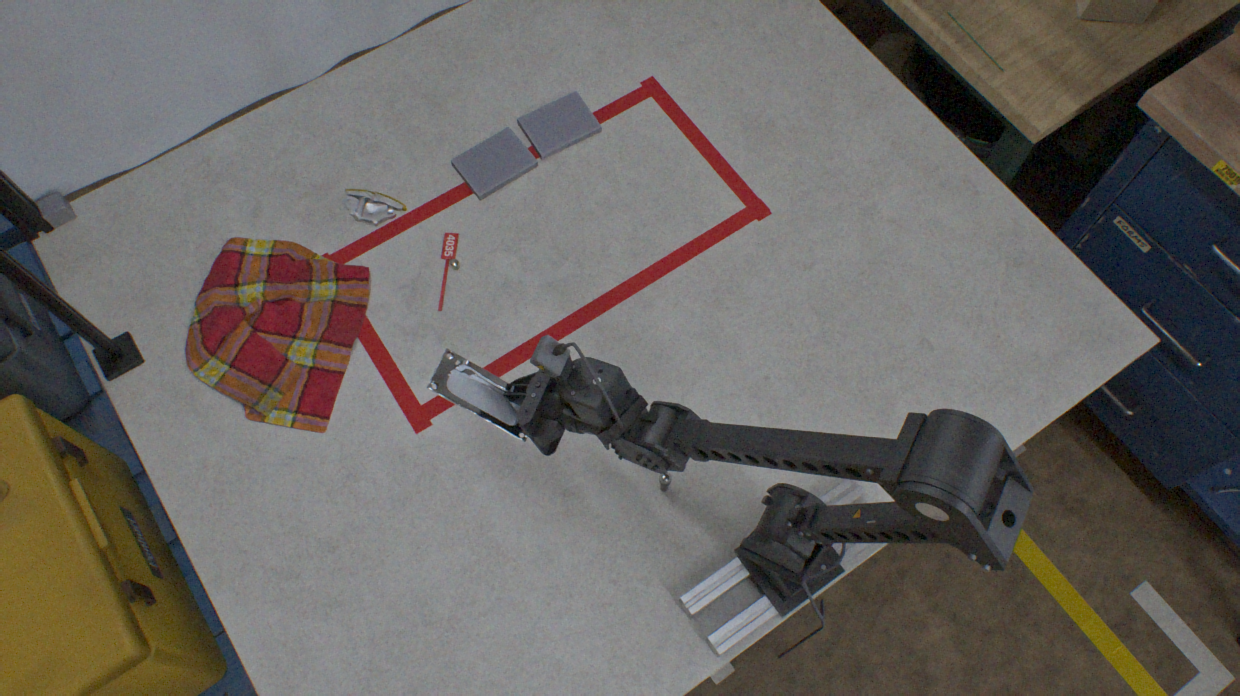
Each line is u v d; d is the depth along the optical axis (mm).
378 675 1292
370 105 1682
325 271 1524
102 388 2078
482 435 1432
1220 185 1422
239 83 1632
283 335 1493
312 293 1523
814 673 1961
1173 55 1879
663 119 1671
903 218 1589
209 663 1749
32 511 1565
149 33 1454
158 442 1426
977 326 1508
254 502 1389
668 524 1377
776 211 1594
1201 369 1654
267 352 1465
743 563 1319
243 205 1596
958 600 2022
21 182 1527
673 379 1470
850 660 1972
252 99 1676
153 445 1424
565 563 1354
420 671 1294
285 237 1571
